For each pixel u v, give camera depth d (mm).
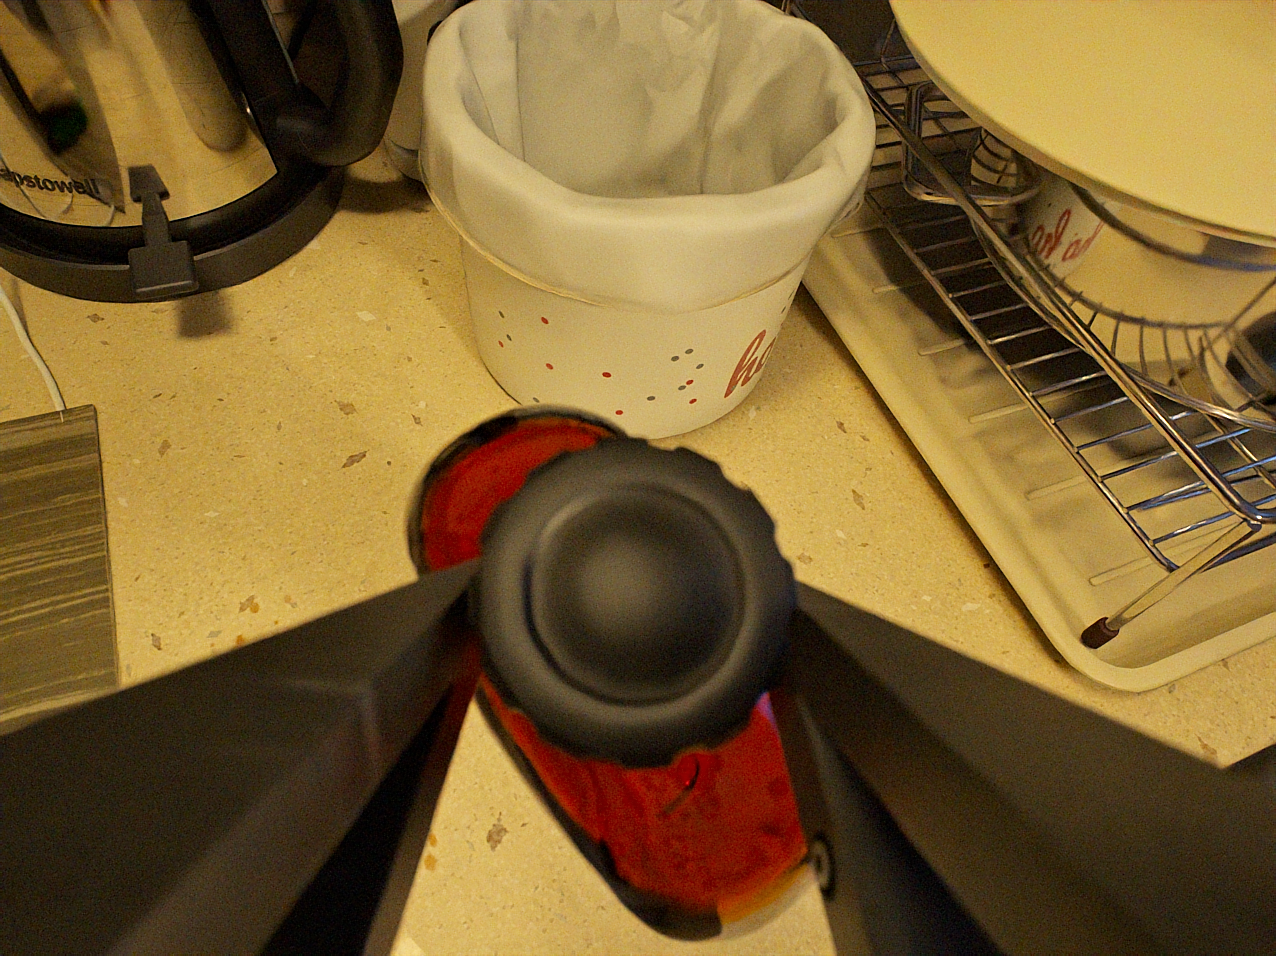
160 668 313
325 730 54
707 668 77
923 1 314
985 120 293
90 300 406
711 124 396
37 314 398
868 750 71
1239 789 53
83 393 376
